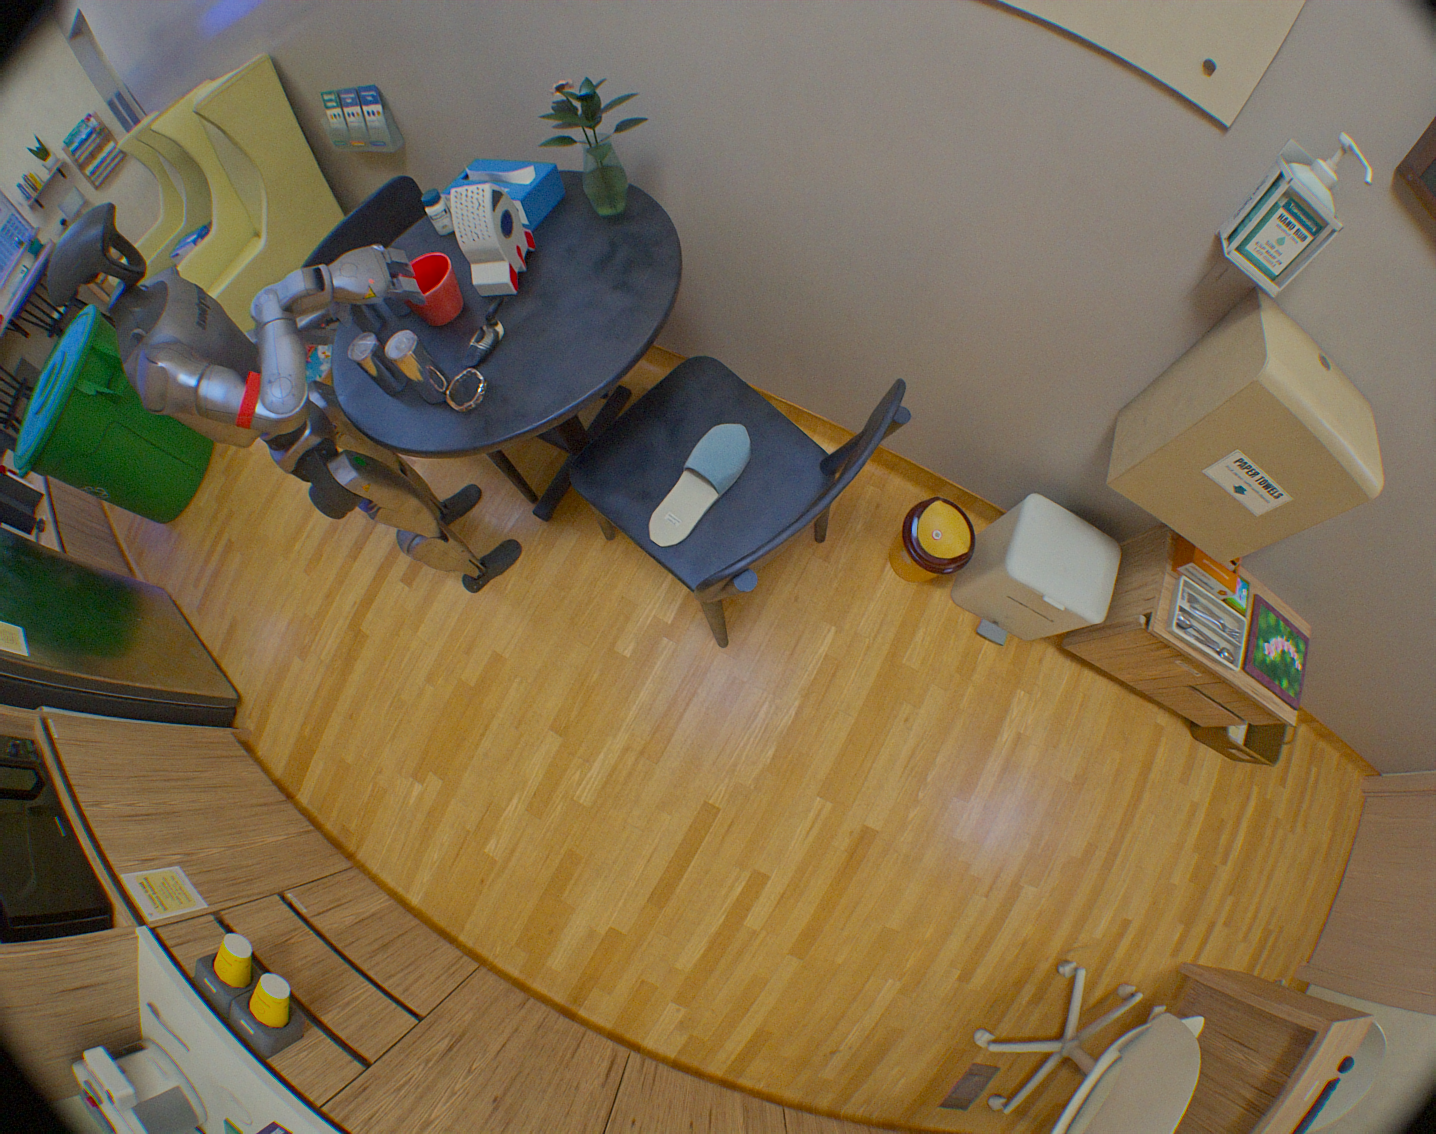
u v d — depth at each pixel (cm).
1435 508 38.4
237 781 99.7
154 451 122.2
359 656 135.3
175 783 76.7
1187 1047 52.1
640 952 114.7
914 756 129.7
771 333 120.9
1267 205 31.5
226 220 120.9
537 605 140.4
